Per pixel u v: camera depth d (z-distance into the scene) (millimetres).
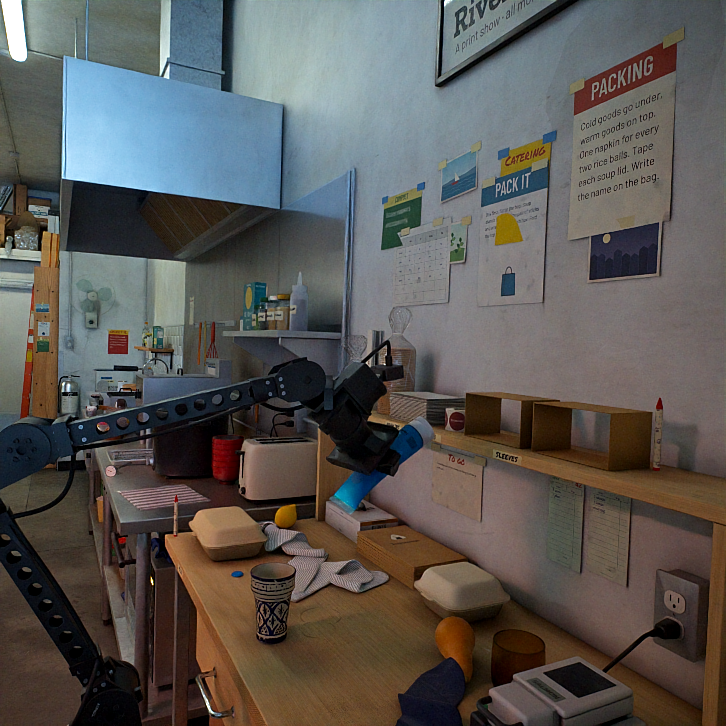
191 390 2803
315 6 2291
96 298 6089
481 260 1368
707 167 896
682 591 876
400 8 1715
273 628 1034
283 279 2558
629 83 1019
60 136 6483
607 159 1056
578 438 1110
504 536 1289
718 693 694
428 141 1576
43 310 6240
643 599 983
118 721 839
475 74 1400
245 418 3045
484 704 728
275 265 2655
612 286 1047
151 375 2814
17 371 8419
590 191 1089
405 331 1667
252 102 2531
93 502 4272
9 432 776
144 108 2339
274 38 2724
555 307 1166
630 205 1012
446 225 1493
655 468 894
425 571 1209
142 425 854
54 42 4396
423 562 1316
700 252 904
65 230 3330
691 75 920
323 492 1761
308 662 982
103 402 3909
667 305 952
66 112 2217
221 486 2138
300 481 1967
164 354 5375
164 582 1886
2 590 3304
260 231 2859
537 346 1208
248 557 1448
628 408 1014
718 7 884
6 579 3452
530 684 749
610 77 1054
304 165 2372
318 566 1368
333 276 2094
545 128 1196
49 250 6647
